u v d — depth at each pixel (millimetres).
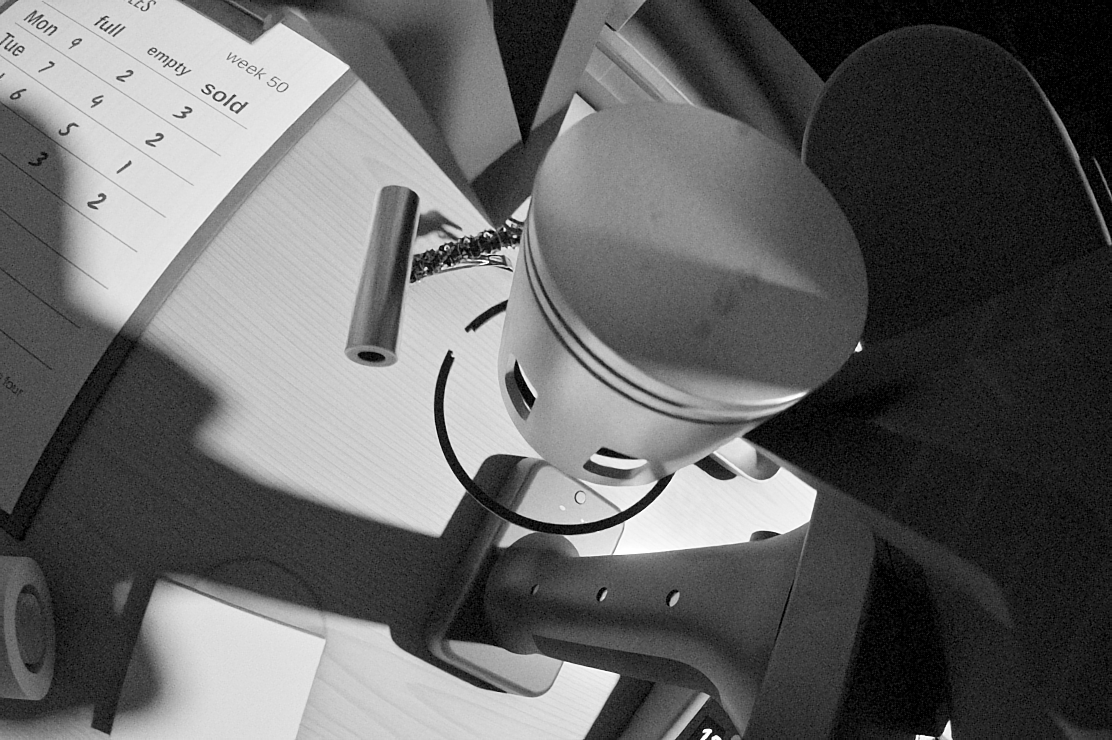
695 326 60
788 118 518
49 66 199
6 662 110
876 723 89
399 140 303
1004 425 75
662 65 427
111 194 209
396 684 223
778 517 375
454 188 313
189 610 182
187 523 200
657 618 150
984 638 80
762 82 514
